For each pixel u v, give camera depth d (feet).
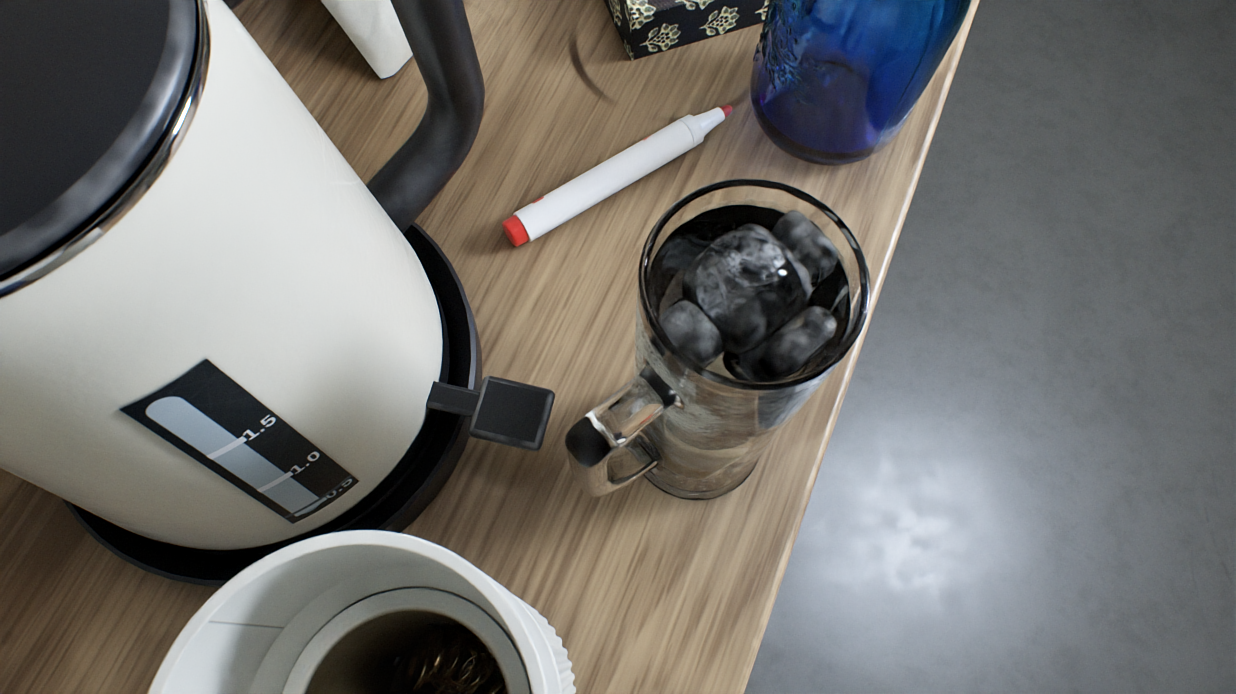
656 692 1.072
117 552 1.051
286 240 0.694
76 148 0.512
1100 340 4.272
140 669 1.071
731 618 1.106
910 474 4.007
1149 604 3.809
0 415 0.619
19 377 0.579
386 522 1.070
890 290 4.354
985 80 4.845
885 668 3.693
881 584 3.822
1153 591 3.830
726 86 1.412
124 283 0.567
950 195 4.565
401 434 1.025
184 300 0.616
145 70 0.536
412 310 0.989
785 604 3.783
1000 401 4.146
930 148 4.672
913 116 1.396
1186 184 4.615
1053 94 4.817
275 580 0.584
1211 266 4.435
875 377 4.180
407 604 0.715
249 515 0.916
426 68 0.970
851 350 1.244
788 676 3.675
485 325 1.249
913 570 3.846
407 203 1.094
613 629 1.098
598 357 1.234
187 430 0.719
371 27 1.340
